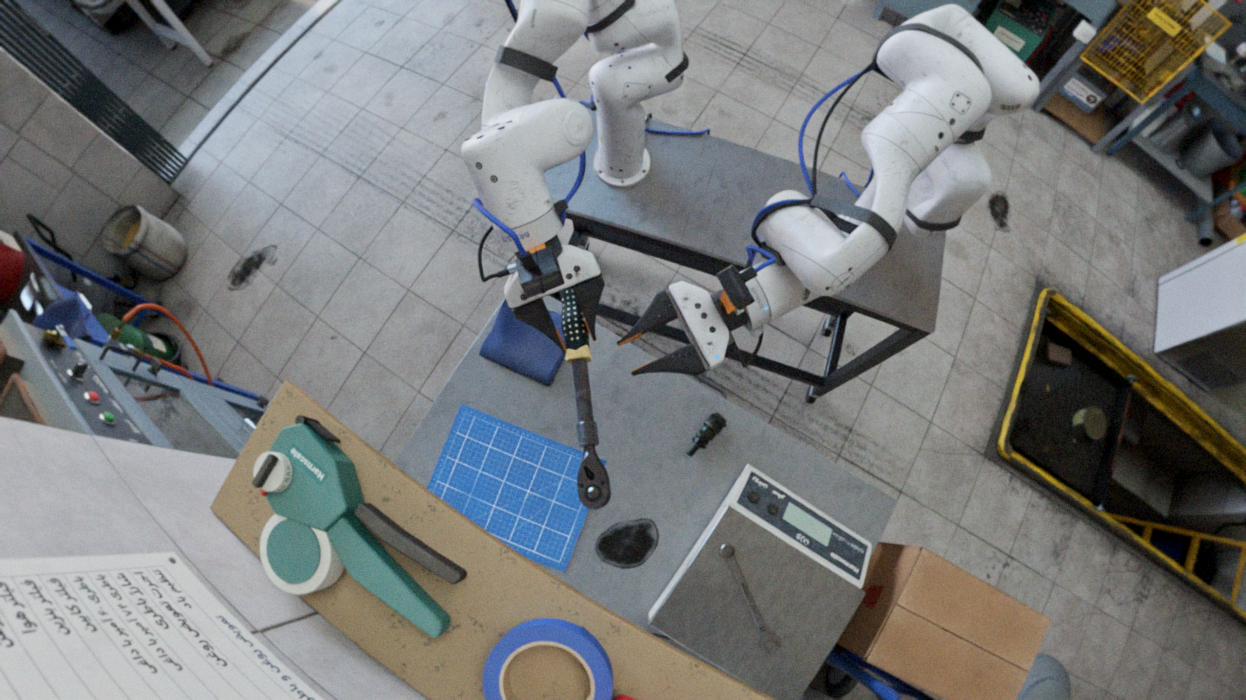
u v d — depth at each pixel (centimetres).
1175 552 260.3
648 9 77.9
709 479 97.1
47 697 15.1
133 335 157.8
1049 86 215.8
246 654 30.3
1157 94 174.4
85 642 19.8
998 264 204.0
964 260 204.1
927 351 192.7
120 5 211.1
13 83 114.2
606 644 43.5
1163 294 196.5
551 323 66.8
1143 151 228.5
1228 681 146.5
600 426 99.7
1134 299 201.2
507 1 66.6
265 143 219.8
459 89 226.0
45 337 68.3
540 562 92.4
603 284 65.3
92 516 29.9
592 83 87.6
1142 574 164.9
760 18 240.9
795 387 188.6
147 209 197.9
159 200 202.2
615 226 113.3
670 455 98.3
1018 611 84.9
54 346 70.6
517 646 41.1
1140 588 163.2
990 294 199.9
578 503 95.5
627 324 175.7
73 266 139.0
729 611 81.5
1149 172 224.2
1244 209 194.0
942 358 192.0
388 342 192.2
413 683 41.9
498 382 101.9
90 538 27.8
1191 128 204.6
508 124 53.0
